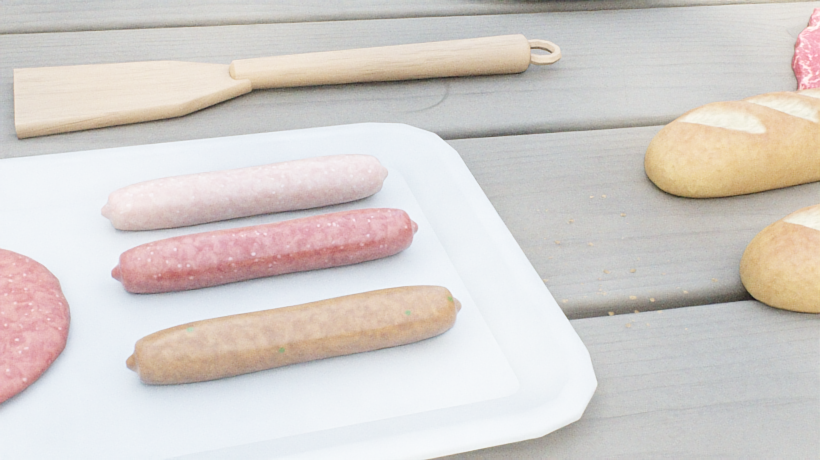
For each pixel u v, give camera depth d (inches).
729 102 21.41
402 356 16.79
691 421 16.33
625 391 16.76
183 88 22.68
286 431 15.36
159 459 14.78
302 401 15.86
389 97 23.82
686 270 19.40
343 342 16.26
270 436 15.26
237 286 17.90
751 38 27.62
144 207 18.57
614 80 25.22
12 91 22.92
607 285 18.88
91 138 21.63
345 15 27.27
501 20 27.47
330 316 16.21
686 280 19.16
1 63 23.88
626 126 23.94
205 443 15.07
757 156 20.86
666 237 20.19
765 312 18.58
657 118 24.06
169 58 24.60
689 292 19.01
